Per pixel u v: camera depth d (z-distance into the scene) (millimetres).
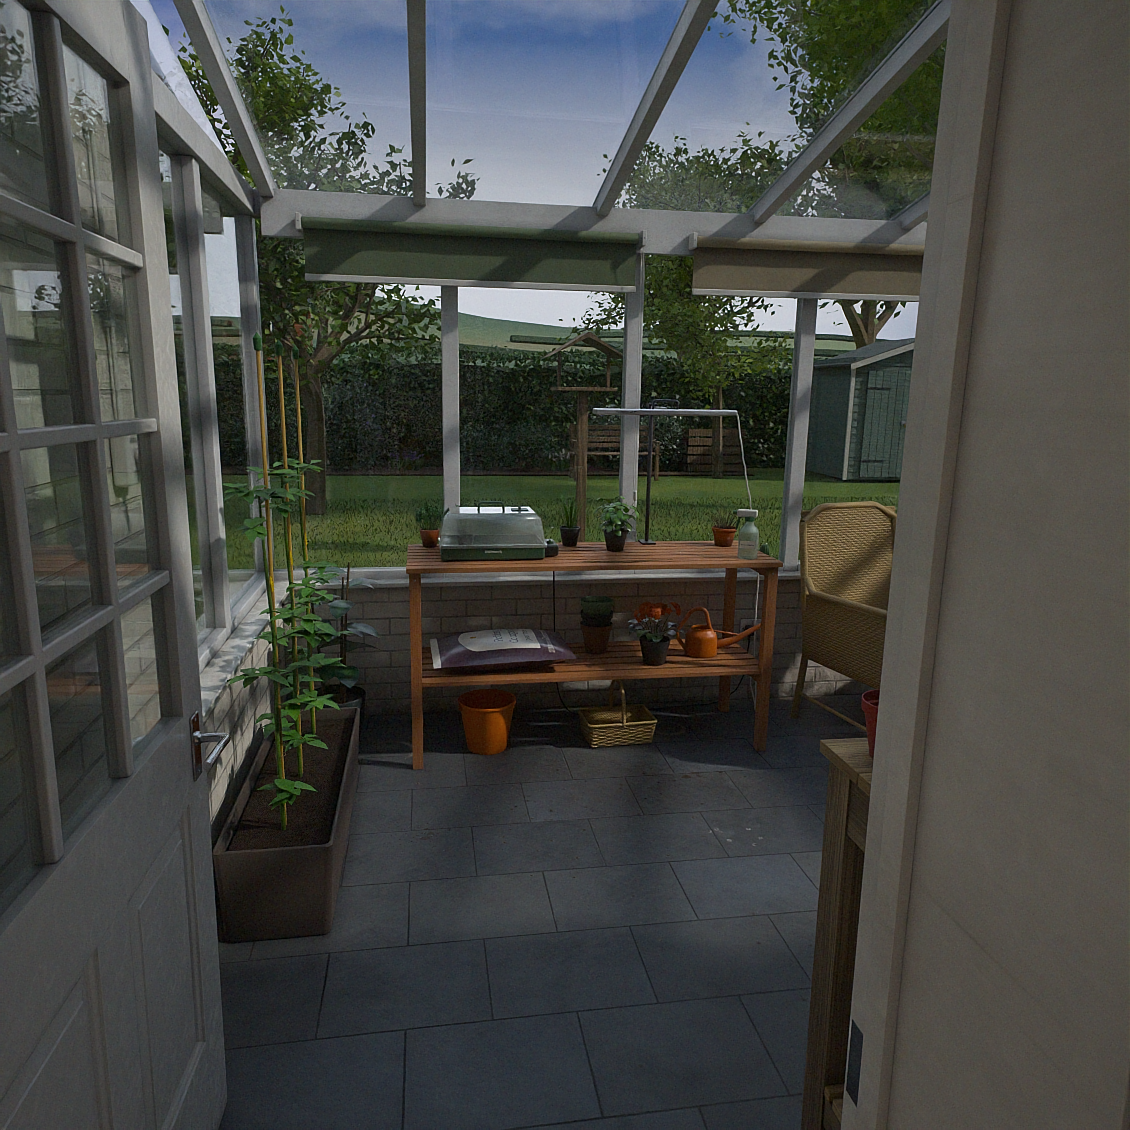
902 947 748
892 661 757
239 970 2148
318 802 2520
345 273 3399
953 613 669
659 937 2298
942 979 695
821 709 3980
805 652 3683
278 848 2202
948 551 674
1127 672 507
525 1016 2003
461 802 3024
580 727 3714
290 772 2713
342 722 3122
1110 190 515
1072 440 546
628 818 2931
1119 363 509
